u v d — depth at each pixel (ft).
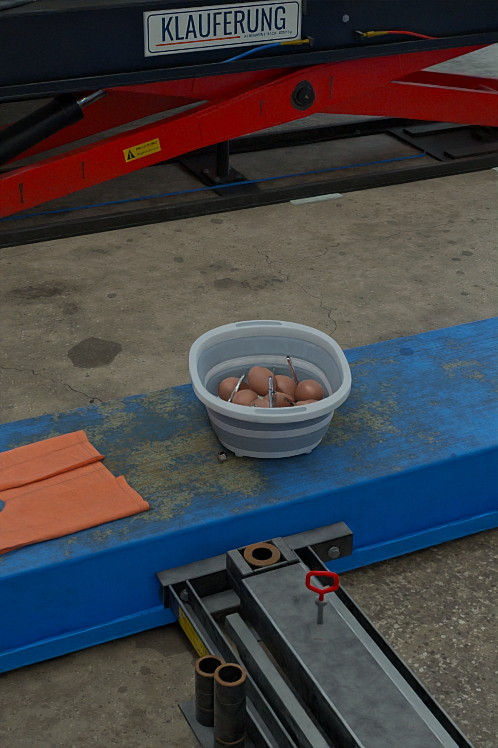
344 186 14.517
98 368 10.707
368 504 8.143
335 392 8.019
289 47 13.274
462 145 16.044
